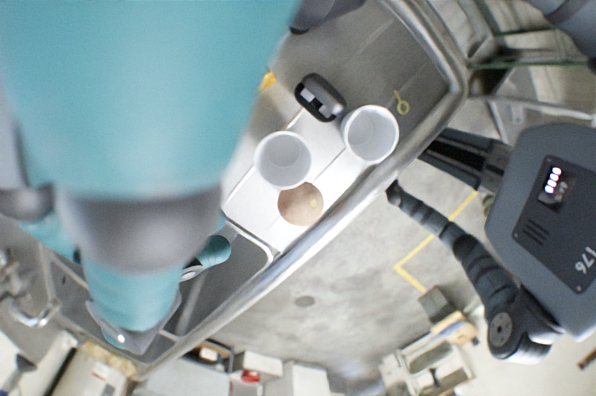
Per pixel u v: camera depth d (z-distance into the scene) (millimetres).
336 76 261
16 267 220
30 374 380
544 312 128
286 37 233
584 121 575
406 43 239
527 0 81
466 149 434
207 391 1499
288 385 2082
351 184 335
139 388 1108
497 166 346
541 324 126
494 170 353
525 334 143
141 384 1192
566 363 802
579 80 470
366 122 289
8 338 236
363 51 246
